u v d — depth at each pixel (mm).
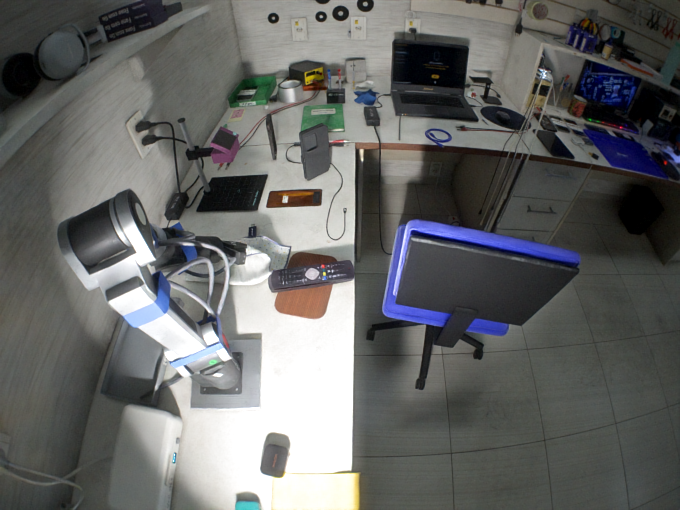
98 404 550
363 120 1198
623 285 1577
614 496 898
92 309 591
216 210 892
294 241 820
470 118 1192
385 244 1798
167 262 503
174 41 809
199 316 691
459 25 1246
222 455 511
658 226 1696
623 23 1002
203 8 590
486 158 1445
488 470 1074
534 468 1052
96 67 324
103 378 588
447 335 914
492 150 1085
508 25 1202
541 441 1119
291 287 711
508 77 1367
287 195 926
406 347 1429
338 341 654
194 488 468
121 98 630
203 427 542
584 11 1033
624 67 1007
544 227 1443
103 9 473
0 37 254
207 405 560
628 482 919
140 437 474
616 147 1172
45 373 433
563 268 564
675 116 1186
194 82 994
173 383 587
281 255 791
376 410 1260
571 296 1553
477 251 594
